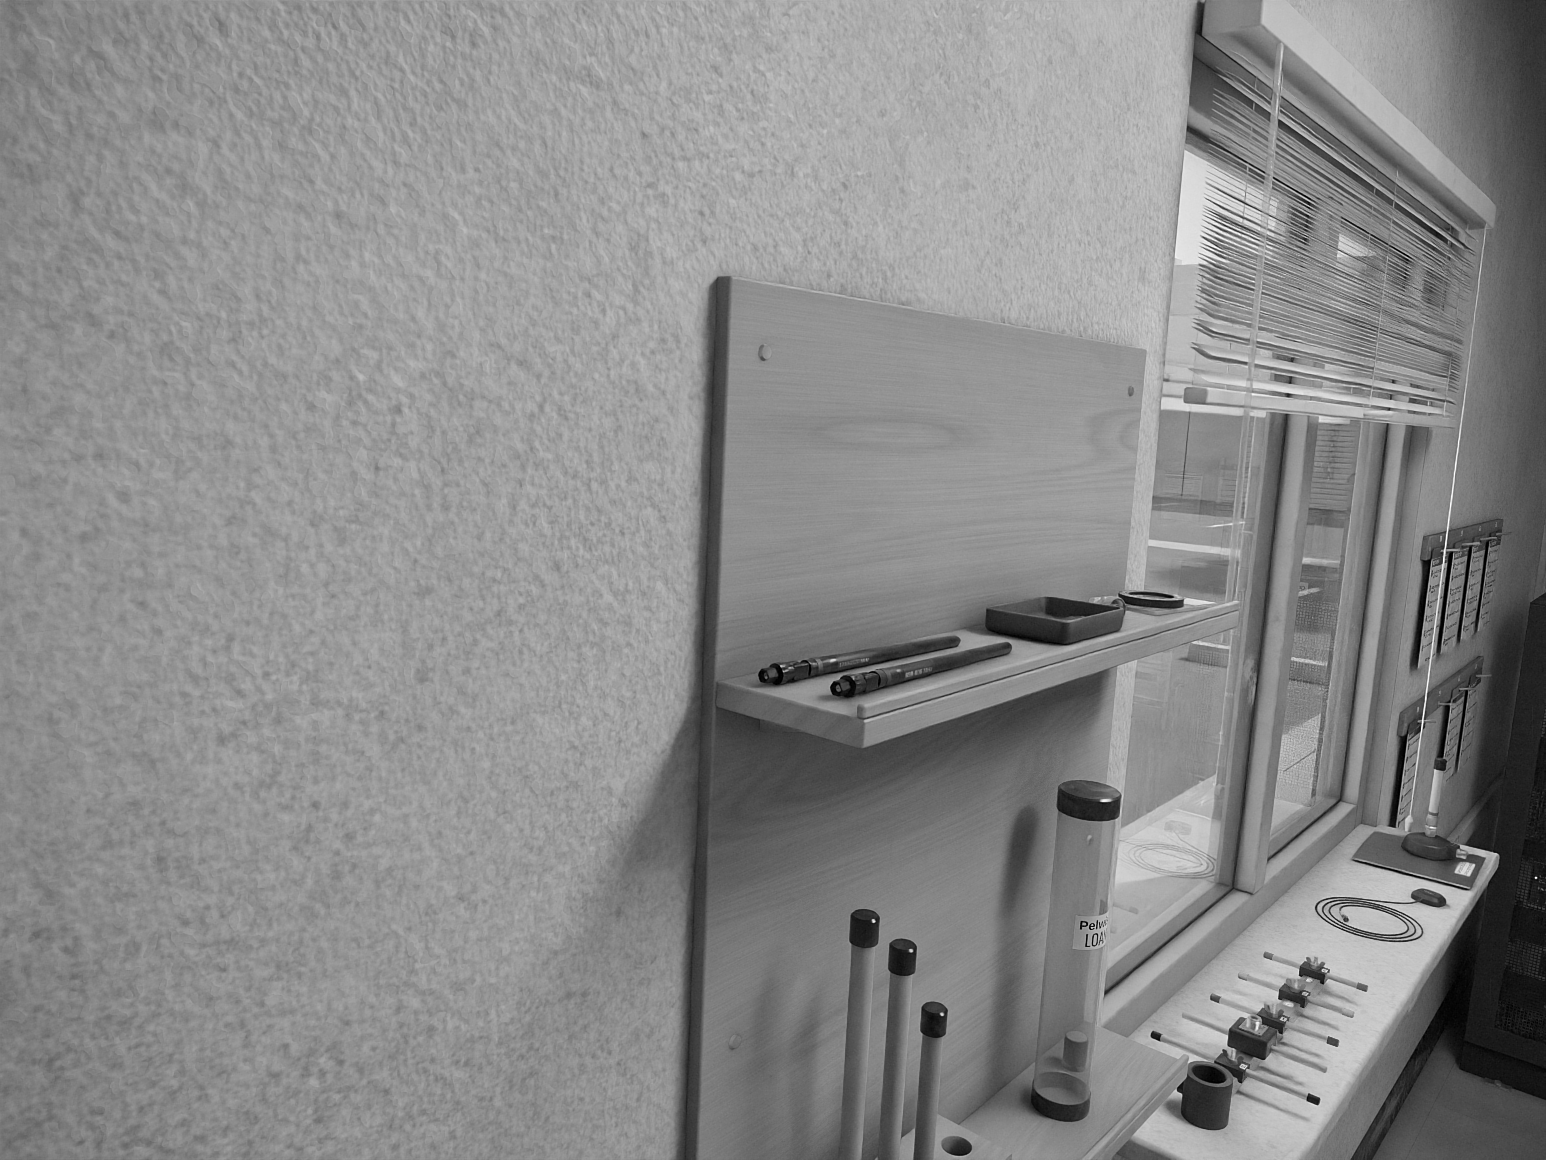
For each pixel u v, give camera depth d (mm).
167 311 414
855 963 706
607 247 564
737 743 672
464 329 509
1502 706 3155
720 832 671
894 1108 756
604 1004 633
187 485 428
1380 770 2089
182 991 452
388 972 524
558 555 566
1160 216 1042
